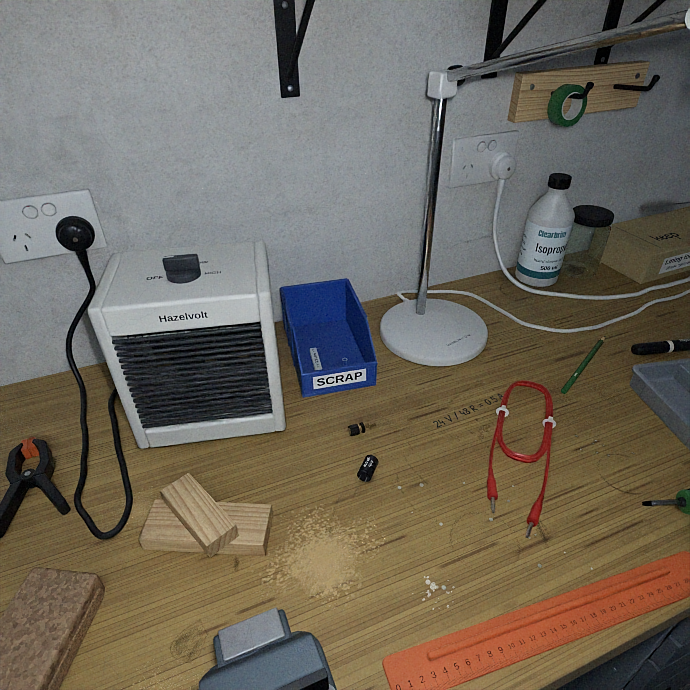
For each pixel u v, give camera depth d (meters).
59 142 0.557
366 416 0.630
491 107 0.736
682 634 0.681
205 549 0.460
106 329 0.480
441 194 0.788
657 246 0.869
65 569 0.475
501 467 0.564
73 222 0.586
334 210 0.732
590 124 0.822
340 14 0.593
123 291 0.490
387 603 0.446
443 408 0.640
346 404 0.648
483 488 0.542
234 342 0.512
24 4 0.484
